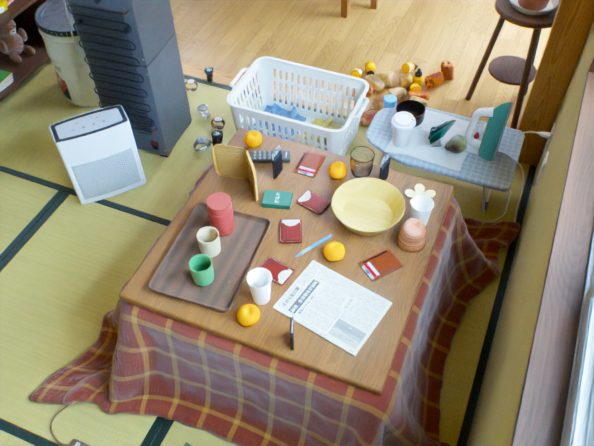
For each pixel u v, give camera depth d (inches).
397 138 95.60
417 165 94.76
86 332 85.72
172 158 107.74
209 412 76.77
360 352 66.13
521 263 78.72
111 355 82.04
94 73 96.53
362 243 75.60
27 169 106.26
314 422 70.11
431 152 96.38
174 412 77.24
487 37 130.48
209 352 69.59
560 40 88.32
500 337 75.80
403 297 70.55
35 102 117.80
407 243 73.54
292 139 109.61
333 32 132.08
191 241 75.74
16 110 116.33
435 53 126.96
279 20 135.18
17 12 112.98
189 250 74.85
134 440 75.98
